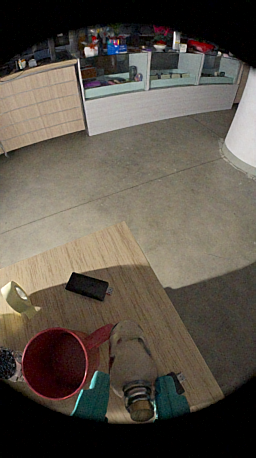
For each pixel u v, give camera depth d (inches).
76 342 10.40
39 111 75.70
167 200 67.34
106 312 11.61
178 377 9.11
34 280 12.85
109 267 13.44
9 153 88.61
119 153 85.48
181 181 73.49
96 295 11.83
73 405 8.38
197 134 96.68
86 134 95.32
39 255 14.05
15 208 65.88
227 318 43.28
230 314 43.82
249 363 36.35
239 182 73.37
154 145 89.45
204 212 63.82
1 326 10.87
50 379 8.21
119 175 75.99
